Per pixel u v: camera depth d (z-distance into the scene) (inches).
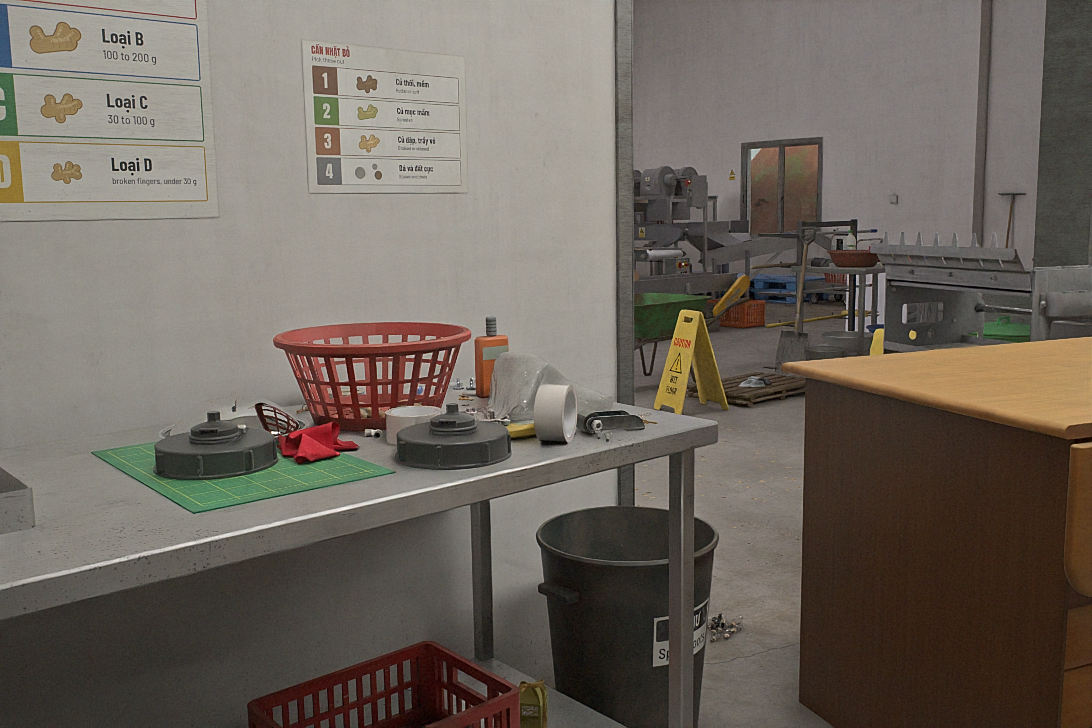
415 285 87.54
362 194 83.27
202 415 66.88
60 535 47.87
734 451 202.20
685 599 72.31
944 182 488.42
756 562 138.82
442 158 88.06
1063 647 69.94
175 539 47.01
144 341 72.77
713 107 601.74
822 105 545.84
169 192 72.88
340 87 80.98
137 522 49.72
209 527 48.74
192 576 76.84
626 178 102.39
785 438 212.77
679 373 239.99
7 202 66.03
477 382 81.31
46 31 66.57
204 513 51.05
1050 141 182.63
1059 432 66.39
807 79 551.17
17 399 67.61
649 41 634.29
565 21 95.75
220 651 78.92
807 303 507.16
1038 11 456.63
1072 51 178.19
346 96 81.41
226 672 79.42
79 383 70.11
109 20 69.07
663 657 85.36
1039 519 70.93
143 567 45.22
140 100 70.93
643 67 640.37
